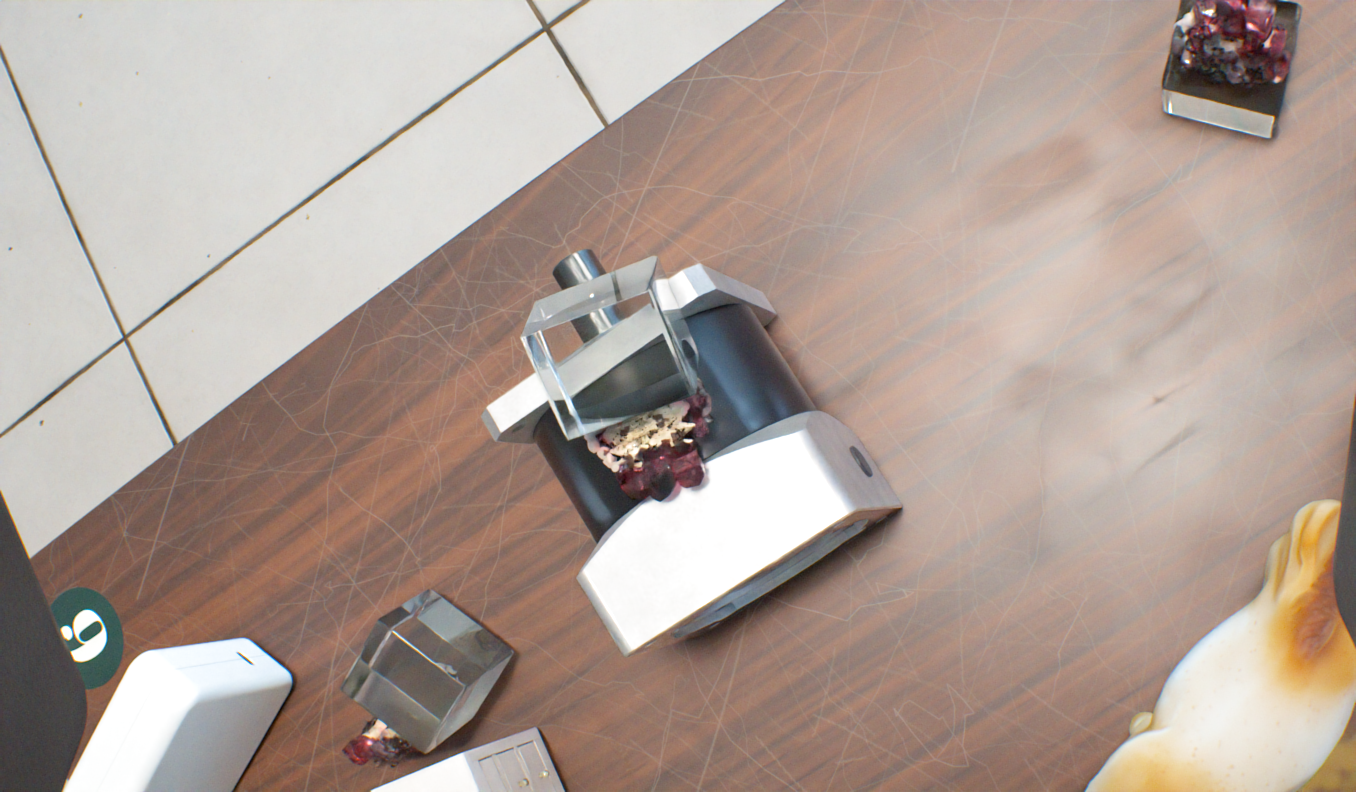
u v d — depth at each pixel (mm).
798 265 571
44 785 101
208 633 635
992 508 544
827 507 474
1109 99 542
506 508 599
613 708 580
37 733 102
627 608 491
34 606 104
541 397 505
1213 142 529
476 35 1453
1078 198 543
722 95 585
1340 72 517
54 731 104
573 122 1417
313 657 619
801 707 559
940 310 555
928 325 556
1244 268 523
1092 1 546
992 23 556
